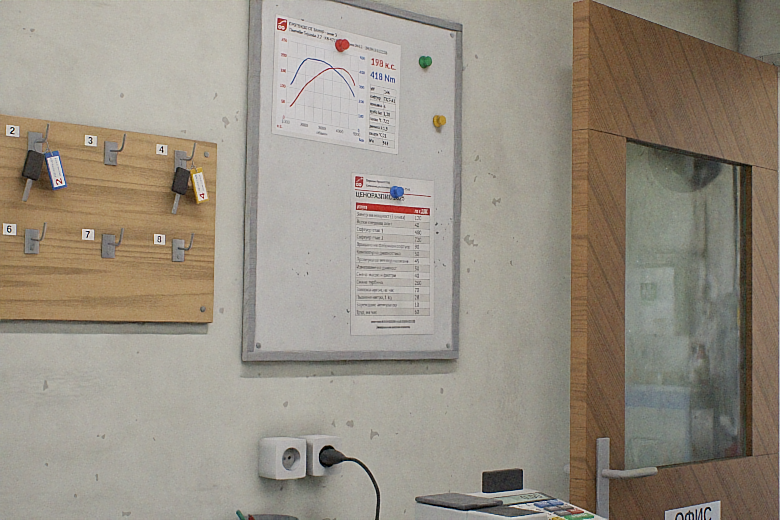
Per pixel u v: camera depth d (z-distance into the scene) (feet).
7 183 5.741
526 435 8.240
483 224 8.015
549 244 8.462
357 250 7.202
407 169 7.501
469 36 7.979
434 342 7.613
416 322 7.510
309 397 6.986
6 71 5.803
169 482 6.341
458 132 7.793
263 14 6.789
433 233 7.633
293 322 6.866
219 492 6.550
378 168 7.338
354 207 7.196
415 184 7.540
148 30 6.338
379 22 7.380
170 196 6.345
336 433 7.113
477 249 7.969
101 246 6.065
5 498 5.735
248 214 6.680
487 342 8.007
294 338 6.868
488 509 6.169
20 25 5.858
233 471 6.615
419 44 7.603
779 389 9.948
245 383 6.686
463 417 7.833
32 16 5.901
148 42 6.336
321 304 7.008
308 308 6.942
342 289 7.118
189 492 6.422
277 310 6.793
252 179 6.684
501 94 8.173
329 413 7.082
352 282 7.168
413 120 7.548
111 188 6.113
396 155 7.442
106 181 6.095
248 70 6.764
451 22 7.780
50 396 5.905
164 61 6.398
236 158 6.691
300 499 6.920
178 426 6.388
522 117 8.310
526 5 8.373
